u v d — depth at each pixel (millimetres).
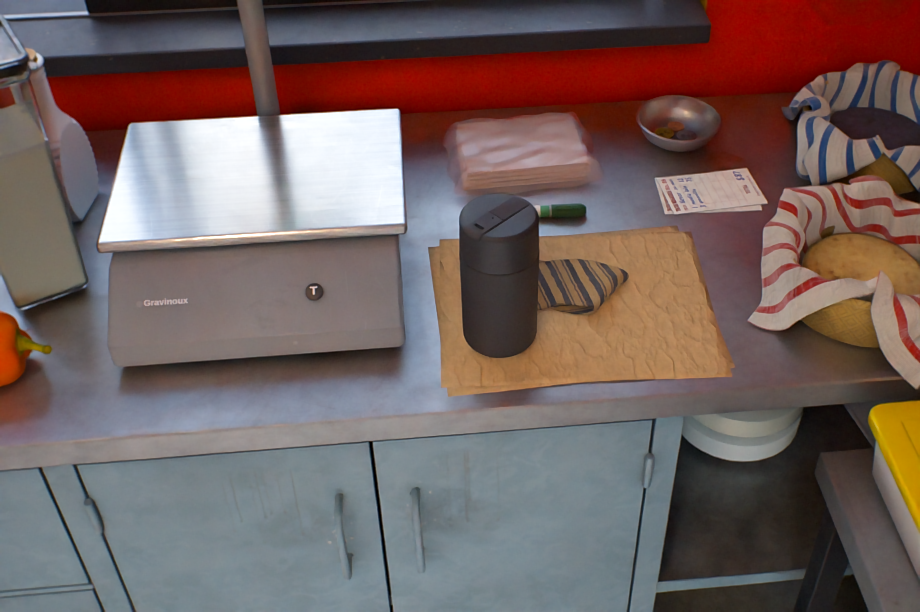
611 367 1137
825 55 1521
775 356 1151
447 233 1304
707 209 1335
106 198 1354
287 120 1293
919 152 1304
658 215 1330
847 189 1234
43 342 1165
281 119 1295
